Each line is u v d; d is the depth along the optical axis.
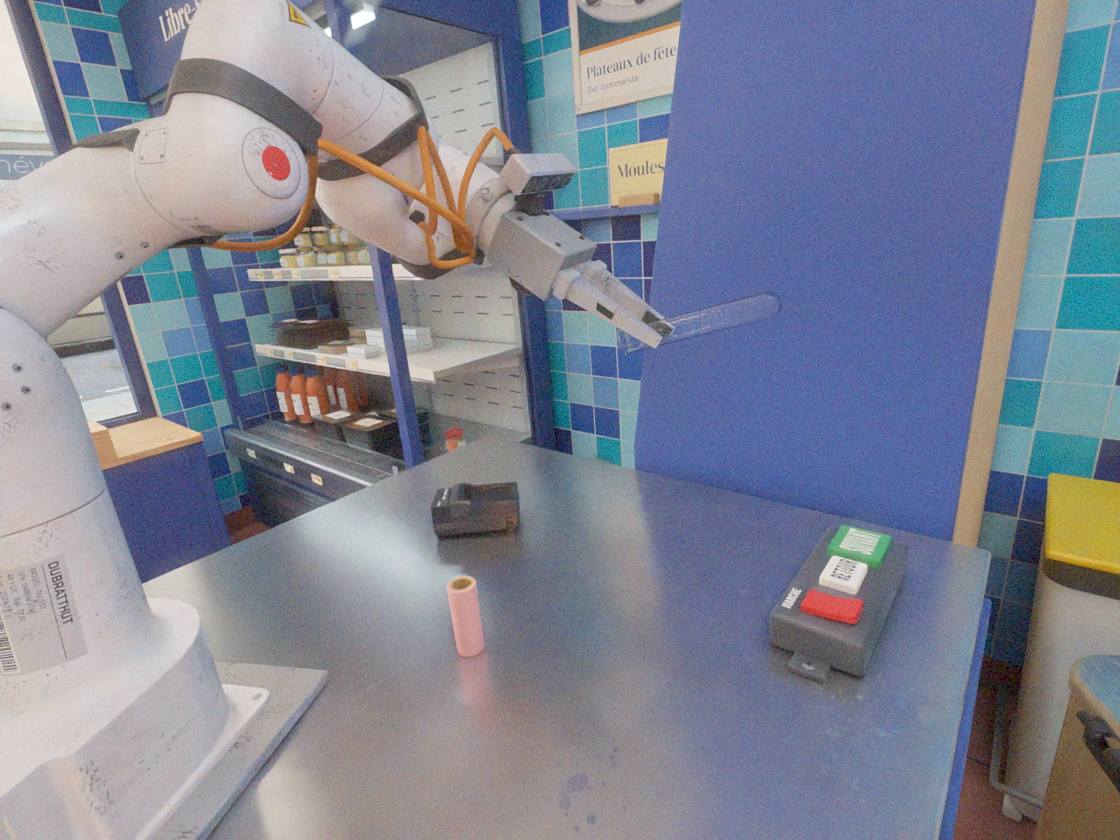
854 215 0.528
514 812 0.316
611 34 1.568
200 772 0.339
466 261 0.580
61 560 0.289
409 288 2.317
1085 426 1.194
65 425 0.290
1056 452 1.236
